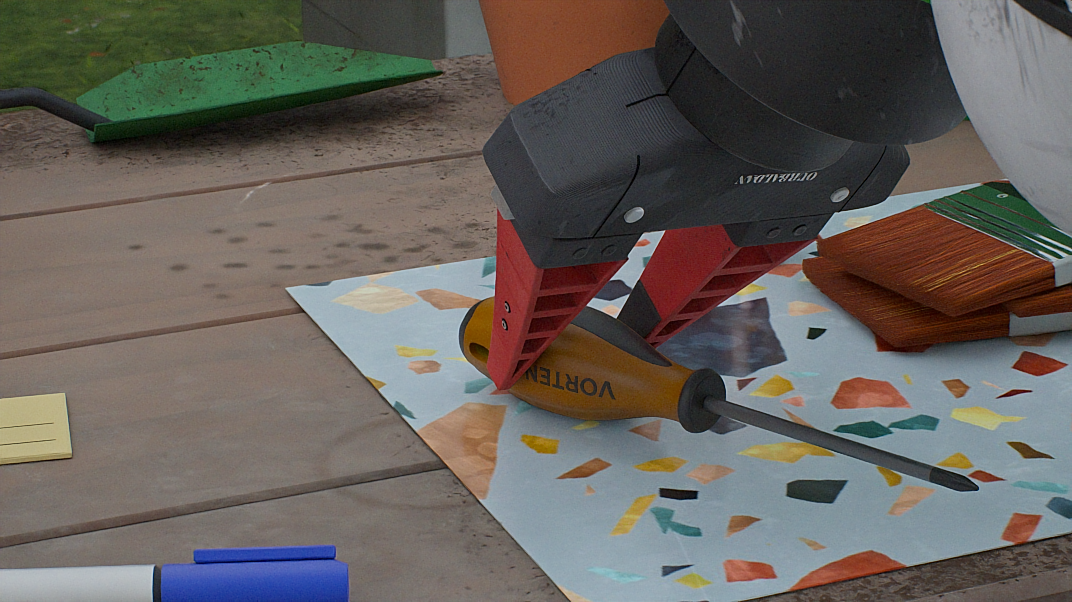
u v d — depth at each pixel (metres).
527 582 0.720
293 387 0.852
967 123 1.104
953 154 1.065
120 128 1.082
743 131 0.707
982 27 0.509
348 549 0.741
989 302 0.849
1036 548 0.733
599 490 0.770
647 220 0.731
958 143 1.079
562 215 0.713
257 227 0.998
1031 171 0.518
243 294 0.932
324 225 0.999
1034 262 0.862
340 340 0.884
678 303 0.803
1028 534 0.738
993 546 0.731
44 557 0.740
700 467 0.784
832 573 0.718
